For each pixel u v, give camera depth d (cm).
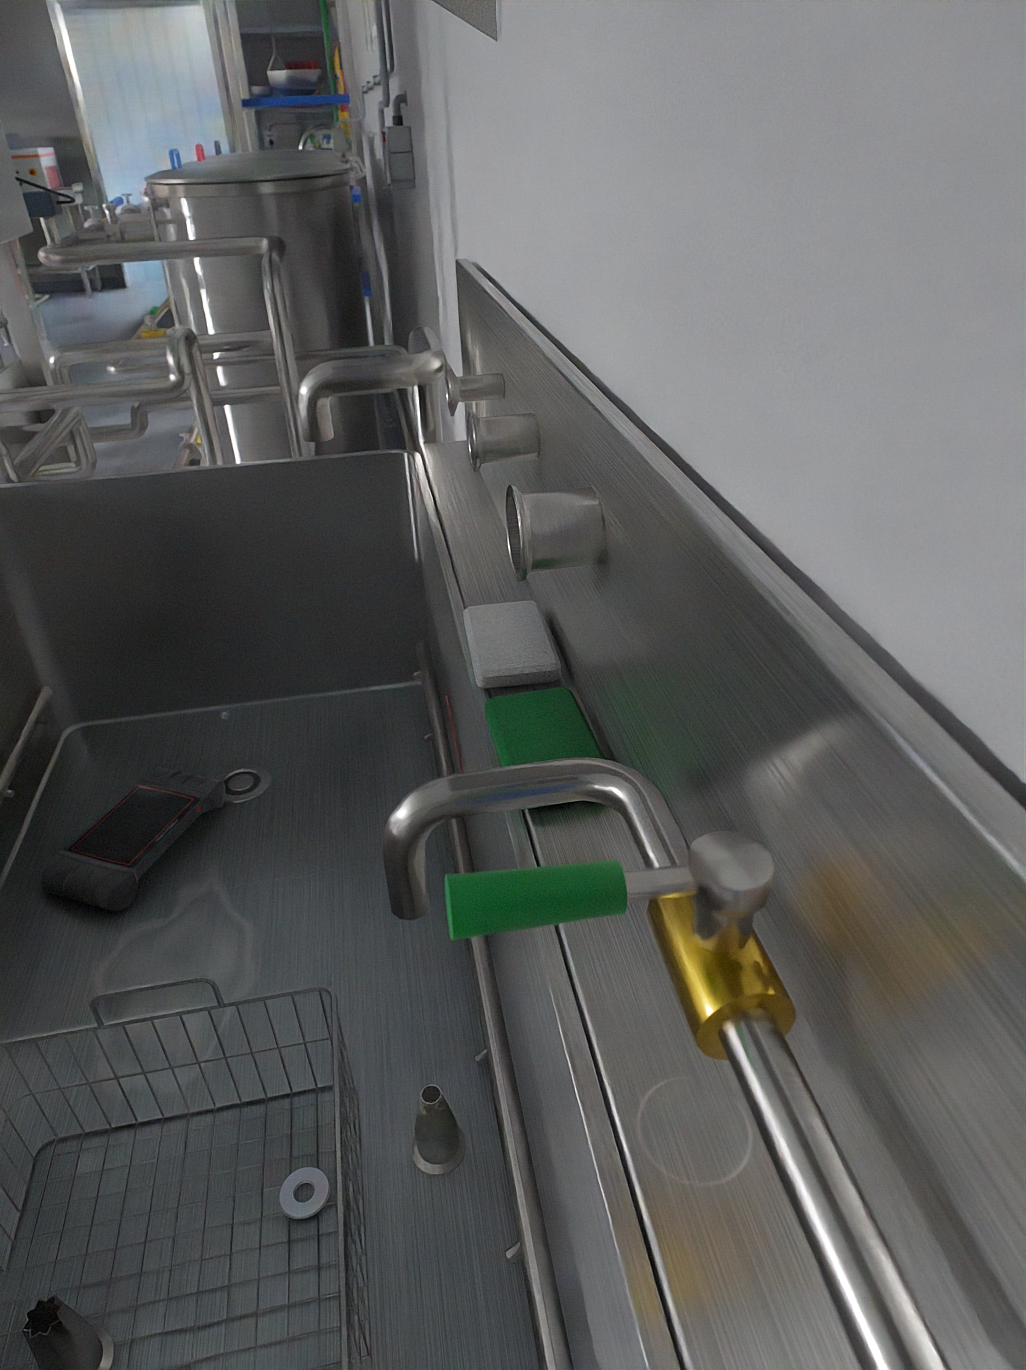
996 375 23.2
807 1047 34.9
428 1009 92.6
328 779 125.5
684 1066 42.8
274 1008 93.4
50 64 741.3
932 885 24.9
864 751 27.7
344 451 233.0
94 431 196.4
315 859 112.0
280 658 139.1
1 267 184.9
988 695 25.2
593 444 56.0
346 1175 78.4
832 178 29.7
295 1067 87.5
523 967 59.7
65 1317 62.7
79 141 772.8
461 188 116.4
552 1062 50.3
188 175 194.3
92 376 543.7
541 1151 63.4
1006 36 21.5
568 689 67.9
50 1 719.4
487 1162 78.9
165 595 130.2
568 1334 60.7
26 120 758.6
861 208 28.3
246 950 100.1
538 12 65.4
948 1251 26.5
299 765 128.5
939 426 25.8
